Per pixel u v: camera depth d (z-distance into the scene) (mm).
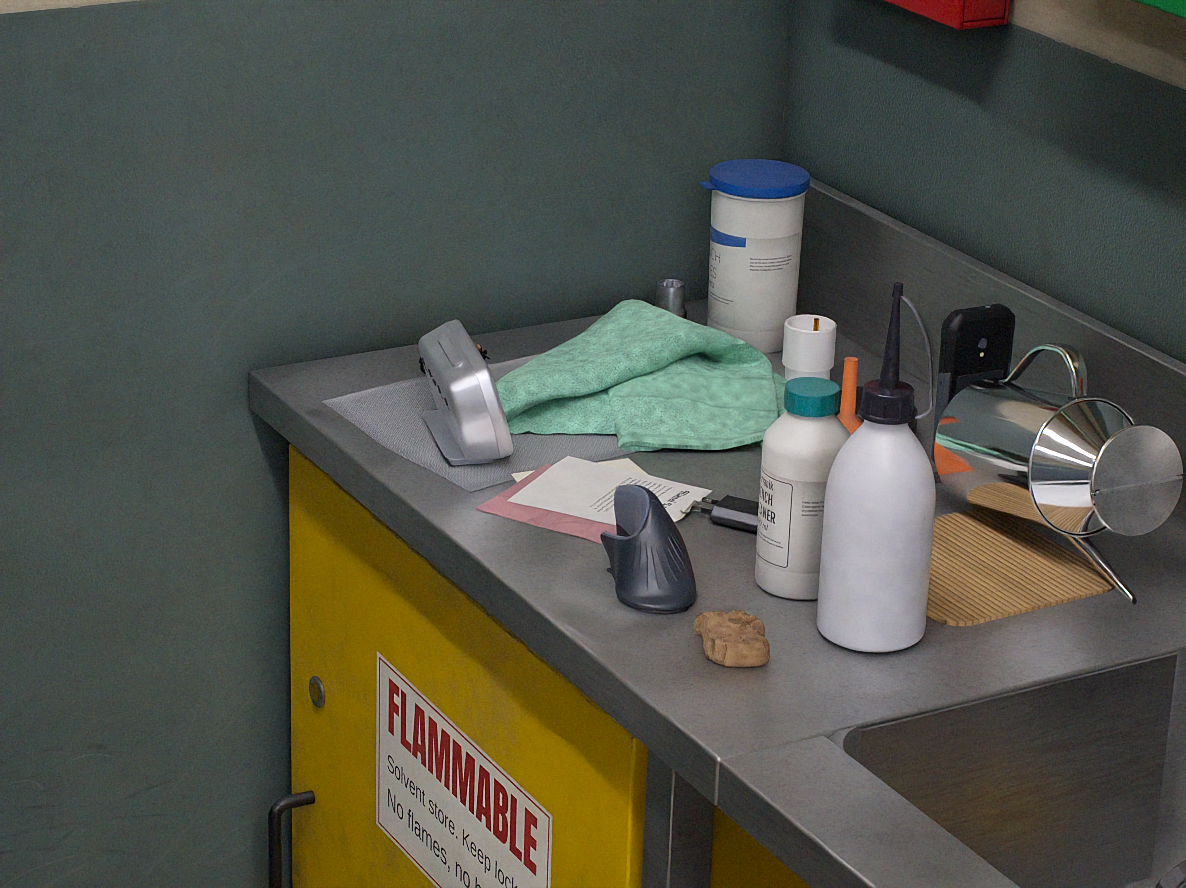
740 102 2620
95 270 2368
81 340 2384
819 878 1764
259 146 2401
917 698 1938
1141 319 2246
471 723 2242
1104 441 2081
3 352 2353
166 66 2336
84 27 2291
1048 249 2335
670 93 2580
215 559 2518
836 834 1768
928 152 2458
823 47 2572
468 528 2170
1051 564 2136
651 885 2004
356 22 2405
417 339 2540
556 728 2113
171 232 2389
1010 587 2097
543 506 2208
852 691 1945
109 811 2554
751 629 1985
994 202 2388
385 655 2369
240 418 2482
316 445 2352
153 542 2482
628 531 2108
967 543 2166
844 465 1964
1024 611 2066
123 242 2371
